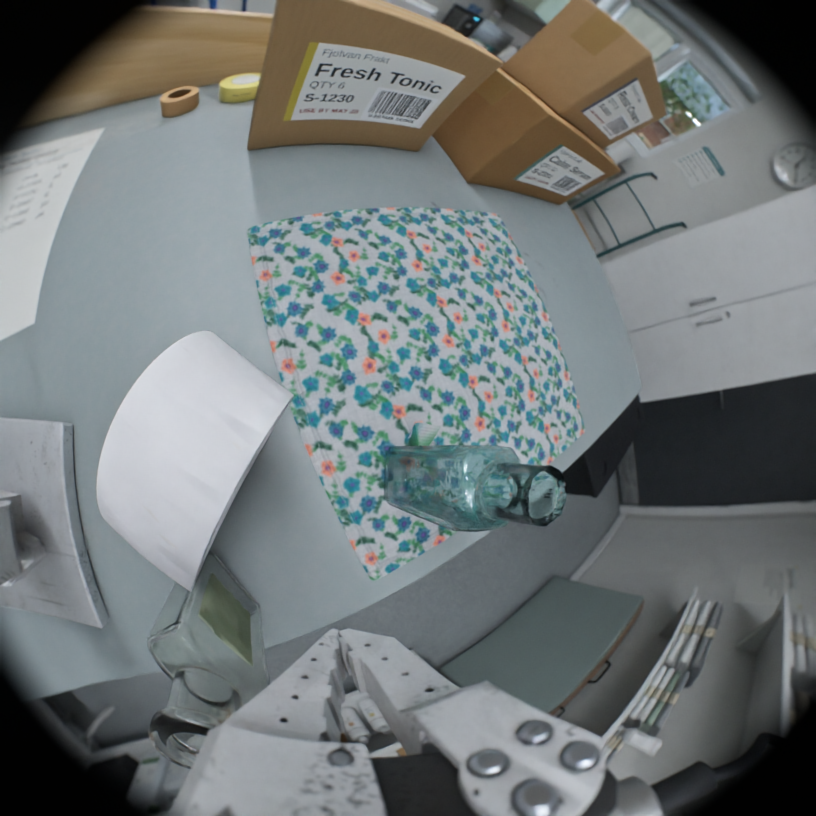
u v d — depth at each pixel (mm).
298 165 193
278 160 183
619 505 2032
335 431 193
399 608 1104
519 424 269
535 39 91
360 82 126
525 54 117
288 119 148
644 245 1233
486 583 1322
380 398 210
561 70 112
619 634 834
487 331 262
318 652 63
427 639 1139
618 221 1304
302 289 190
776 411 674
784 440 623
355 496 194
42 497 58
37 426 61
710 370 879
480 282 267
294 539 172
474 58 104
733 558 759
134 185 106
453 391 238
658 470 1652
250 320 173
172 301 144
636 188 1047
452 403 237
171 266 142
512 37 673
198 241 153
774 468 700
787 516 551
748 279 510
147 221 124
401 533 206
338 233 206
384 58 99
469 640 1243
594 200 1233
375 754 446
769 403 723
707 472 1256
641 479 1803
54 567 51
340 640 72
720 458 1145
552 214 374
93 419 106
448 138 263
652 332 1128
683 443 1425
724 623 475
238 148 162
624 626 860
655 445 1644
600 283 410
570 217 409
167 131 110
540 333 300
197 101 114
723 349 776
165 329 142
